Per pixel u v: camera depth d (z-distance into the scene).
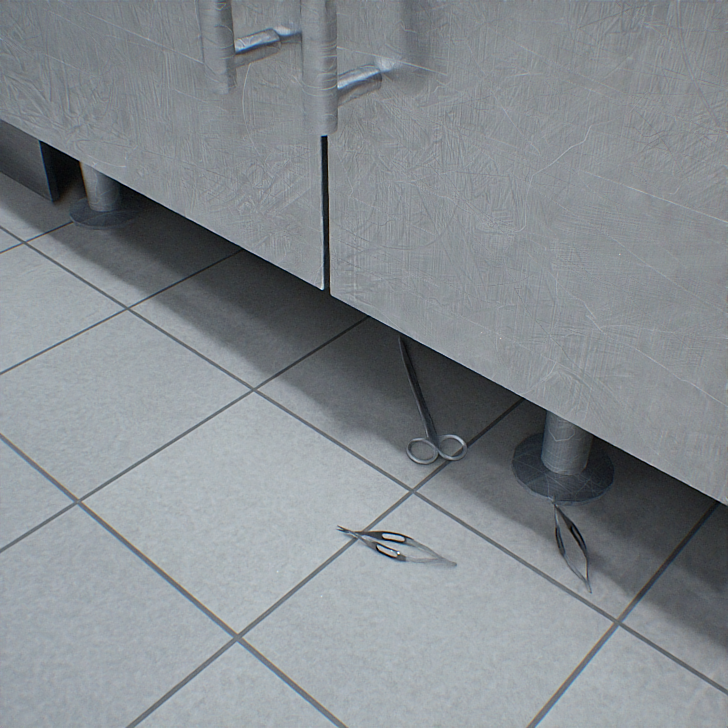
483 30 0.552
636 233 0.544
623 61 0.502
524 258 0.610
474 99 0.579
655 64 0.490
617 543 0.770
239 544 0.763
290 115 0.700
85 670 0.670
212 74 0.643
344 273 0.741
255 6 0.673
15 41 0.923
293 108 0.694
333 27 0.565
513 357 0.657
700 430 0.577
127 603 0.716
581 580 0.739
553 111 0.545
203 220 0.842
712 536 0.777
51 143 0.967
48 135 0.964
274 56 0.683
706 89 0.478
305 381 0.927
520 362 0.654
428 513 0.792
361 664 0.677
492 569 0.747
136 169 0.879
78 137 0.925
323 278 0.765
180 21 0.737
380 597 0.724
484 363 0.679
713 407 0.563
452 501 0.804
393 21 0.594
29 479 0.816
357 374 0.936
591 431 0.639
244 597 0.722
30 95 0.952
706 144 0.491
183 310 1.018
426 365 0.949
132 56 0.802
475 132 0.590
